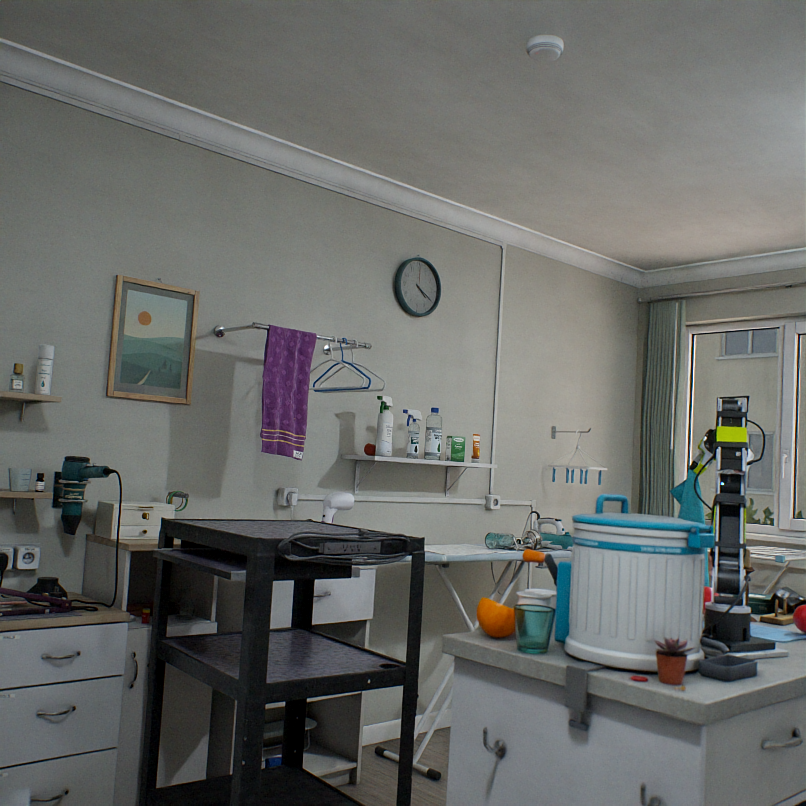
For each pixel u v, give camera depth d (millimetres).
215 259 3457
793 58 2653
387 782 3486
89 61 2964
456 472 4376
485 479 4522
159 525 3054
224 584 3198
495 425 4563
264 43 2761
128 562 2843
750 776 1552
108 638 2672
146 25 2690
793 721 1675
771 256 4859
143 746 2740
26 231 2962
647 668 1591
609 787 1553
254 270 3580
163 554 2651
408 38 2673
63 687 2576
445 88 3007
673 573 1617
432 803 3295
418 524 4192
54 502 3006
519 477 4708
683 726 1460
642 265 5296
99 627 2653
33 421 2970
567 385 5010
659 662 1540
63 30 2755
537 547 4051
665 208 4173
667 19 2473
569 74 2847
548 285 4902
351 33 2663
